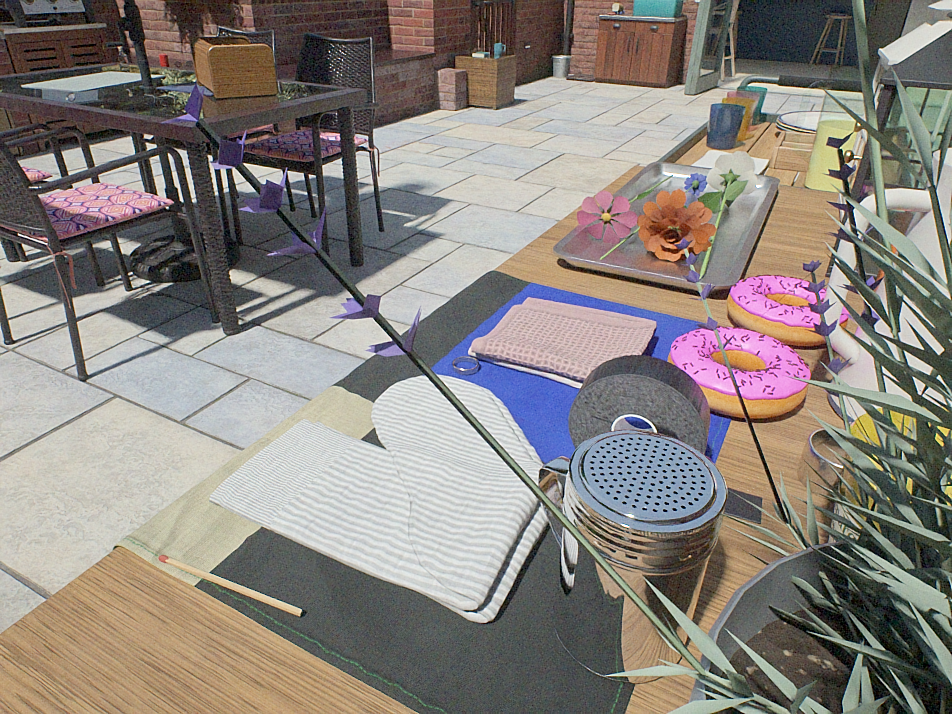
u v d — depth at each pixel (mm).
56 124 4677
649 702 303
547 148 4956
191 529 388
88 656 319
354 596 351
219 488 406
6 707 297
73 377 2141
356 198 2797
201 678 310
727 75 8606
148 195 2263
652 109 6416
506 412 490
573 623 307
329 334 2408
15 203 1887
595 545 274
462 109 6267
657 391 387
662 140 5247
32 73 2840
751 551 384
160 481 1712
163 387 2090
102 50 4821
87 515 1603
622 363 404
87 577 360
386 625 335
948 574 122
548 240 818
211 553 375
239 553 375
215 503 401
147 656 320
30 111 2315
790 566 184
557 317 601
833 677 177
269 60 2391
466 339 595
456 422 471
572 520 285
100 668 314
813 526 192
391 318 2523
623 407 402
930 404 88
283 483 413
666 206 738
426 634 331
